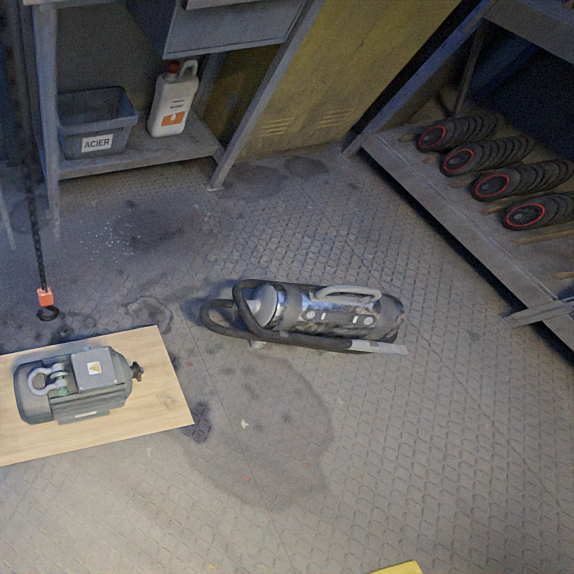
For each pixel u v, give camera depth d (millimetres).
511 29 1006
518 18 988
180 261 1317
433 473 931
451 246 1313
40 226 1430
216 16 881
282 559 847
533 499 894
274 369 1091
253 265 1297
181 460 966
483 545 849
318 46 1110
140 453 979
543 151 1280
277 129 1405
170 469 956
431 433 982
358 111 1407
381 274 1259
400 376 1067
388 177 1513
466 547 848
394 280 1244
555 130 1242
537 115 1278
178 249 1346
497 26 1209
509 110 1346
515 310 1168
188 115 1502
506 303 1183
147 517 900
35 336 1175
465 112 1453
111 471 958
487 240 1150
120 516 903
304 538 867
